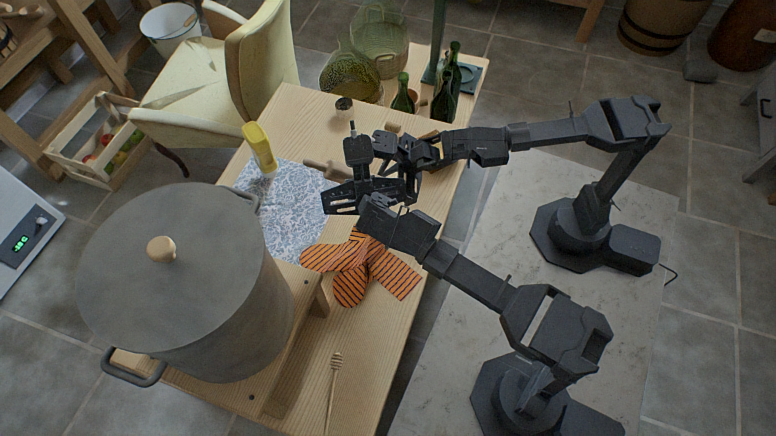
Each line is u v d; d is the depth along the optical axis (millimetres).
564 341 585
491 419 936
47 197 2012
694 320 1667
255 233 556
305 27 2552
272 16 1349
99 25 2525
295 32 2533
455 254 648
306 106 1194
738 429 1485
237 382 698
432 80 1602
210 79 1778
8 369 1638
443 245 655
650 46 2311
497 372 983
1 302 1768
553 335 590
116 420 1543
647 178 1987
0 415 1560
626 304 1061
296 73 1862
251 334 590
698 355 1605
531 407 797
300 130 1153
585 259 1111
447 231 1878
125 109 2269
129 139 2154
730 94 2223
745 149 2053
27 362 1649
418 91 1596
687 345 1623
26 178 2068
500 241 1151
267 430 1516
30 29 1882
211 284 521
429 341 1029
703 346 1620
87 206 1983
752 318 1666
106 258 542
